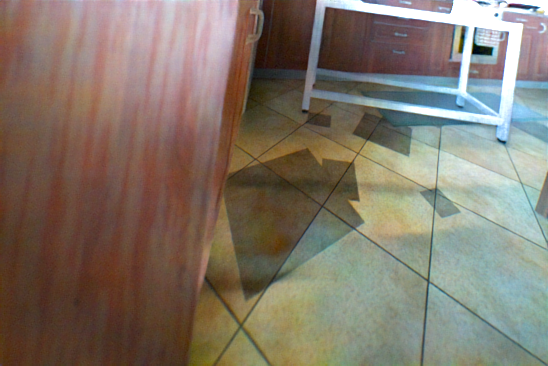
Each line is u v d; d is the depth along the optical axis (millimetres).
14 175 314
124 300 353
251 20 785
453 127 1392
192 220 376
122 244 350
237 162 875
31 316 323
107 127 341
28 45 314
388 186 858
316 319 474
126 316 354
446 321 499
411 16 1300
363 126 1263
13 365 320
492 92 2211
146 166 356
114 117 343
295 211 707
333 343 444
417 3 2061
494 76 2333
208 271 530
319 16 1318
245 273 535
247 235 619
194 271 379
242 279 523
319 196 773
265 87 1608
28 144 317
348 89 1782
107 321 348
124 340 355
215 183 416
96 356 345
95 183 339
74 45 327
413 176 928
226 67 383
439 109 1304
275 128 1131
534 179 1011
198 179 376
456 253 646
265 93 1511
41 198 322
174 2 359
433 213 768
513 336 489
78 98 330
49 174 324
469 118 1280
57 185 327
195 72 370
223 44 380
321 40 1831
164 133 361
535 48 2478
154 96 356
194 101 371
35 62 316
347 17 1886
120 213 348
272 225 655
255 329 448
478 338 479
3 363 317
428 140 1210
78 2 327
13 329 318
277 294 505
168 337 371
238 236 613
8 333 317
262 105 1344
